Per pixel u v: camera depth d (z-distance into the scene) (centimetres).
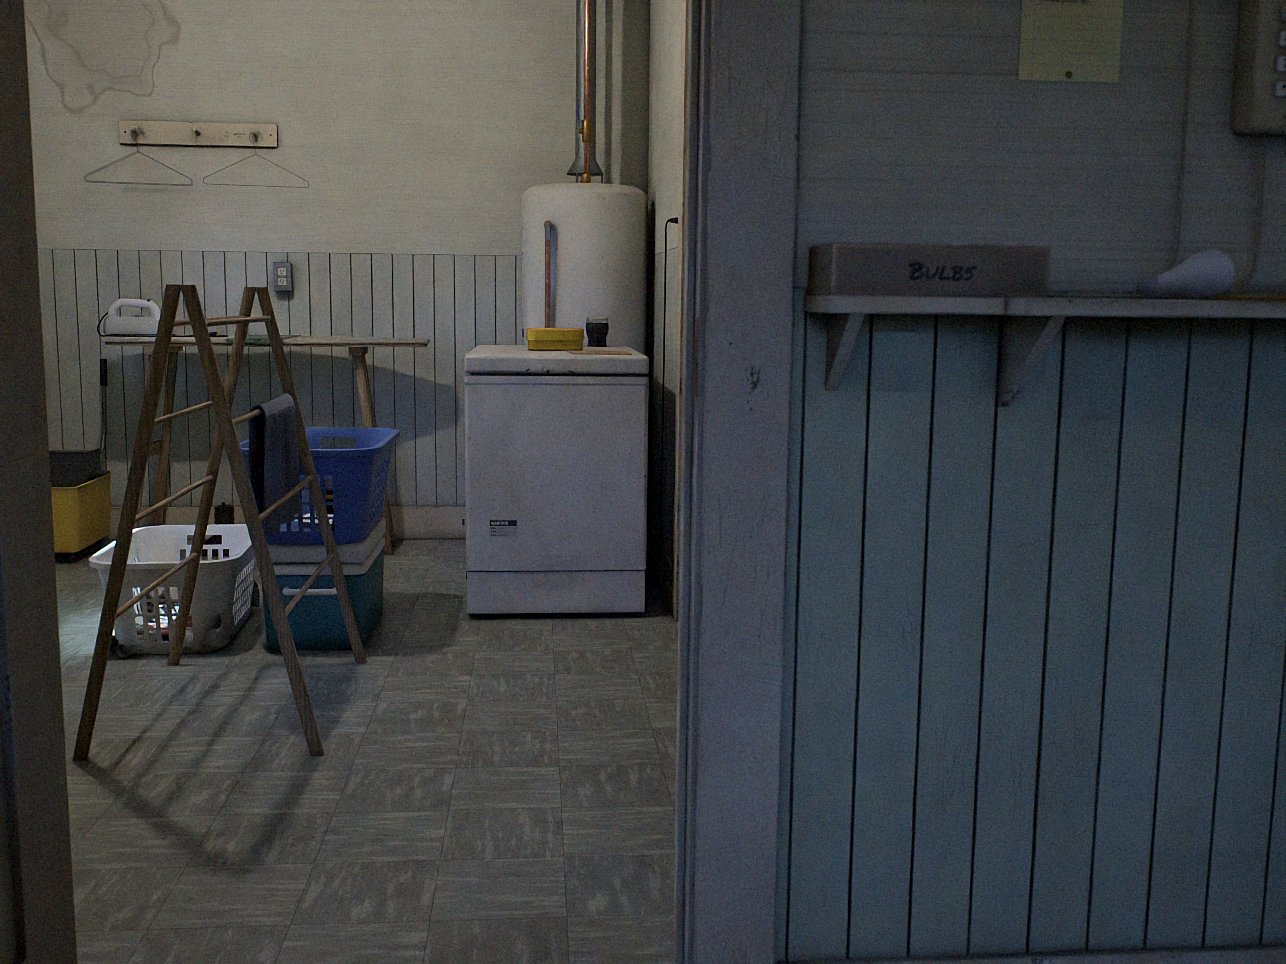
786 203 154.7
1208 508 166.9
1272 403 165.6
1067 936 174.1
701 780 164.5
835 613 164.7
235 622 384.6
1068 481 164.7
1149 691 169.9
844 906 170.7
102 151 503.1
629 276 482.3
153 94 501.7
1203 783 172.6
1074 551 166.2
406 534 533.7
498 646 372.4
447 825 246.4
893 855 170.3
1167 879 174.2
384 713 311.8
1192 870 174.3
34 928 152.5
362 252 517.1
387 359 524.3
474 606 401.7
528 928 206.7
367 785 266.0
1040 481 164.5
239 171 508.6
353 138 510.4
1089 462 164.6
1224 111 159.4
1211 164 160.3
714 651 162.2
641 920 209.8
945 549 164.7
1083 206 159.7
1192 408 164.8
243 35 501.3
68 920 174.9
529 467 396.3
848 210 157.3
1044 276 146.6
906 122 156.3
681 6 386.7
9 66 145.3
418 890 219.4
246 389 521.2
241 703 318.0
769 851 166.7
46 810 156.2
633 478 399.6
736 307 156.0
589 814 252.5
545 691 330.6
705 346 157.4
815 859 169.4
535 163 517.8
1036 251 146.1
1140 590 167.8
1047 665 168.2
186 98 502.9
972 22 155.2
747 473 159.2
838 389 160.5
